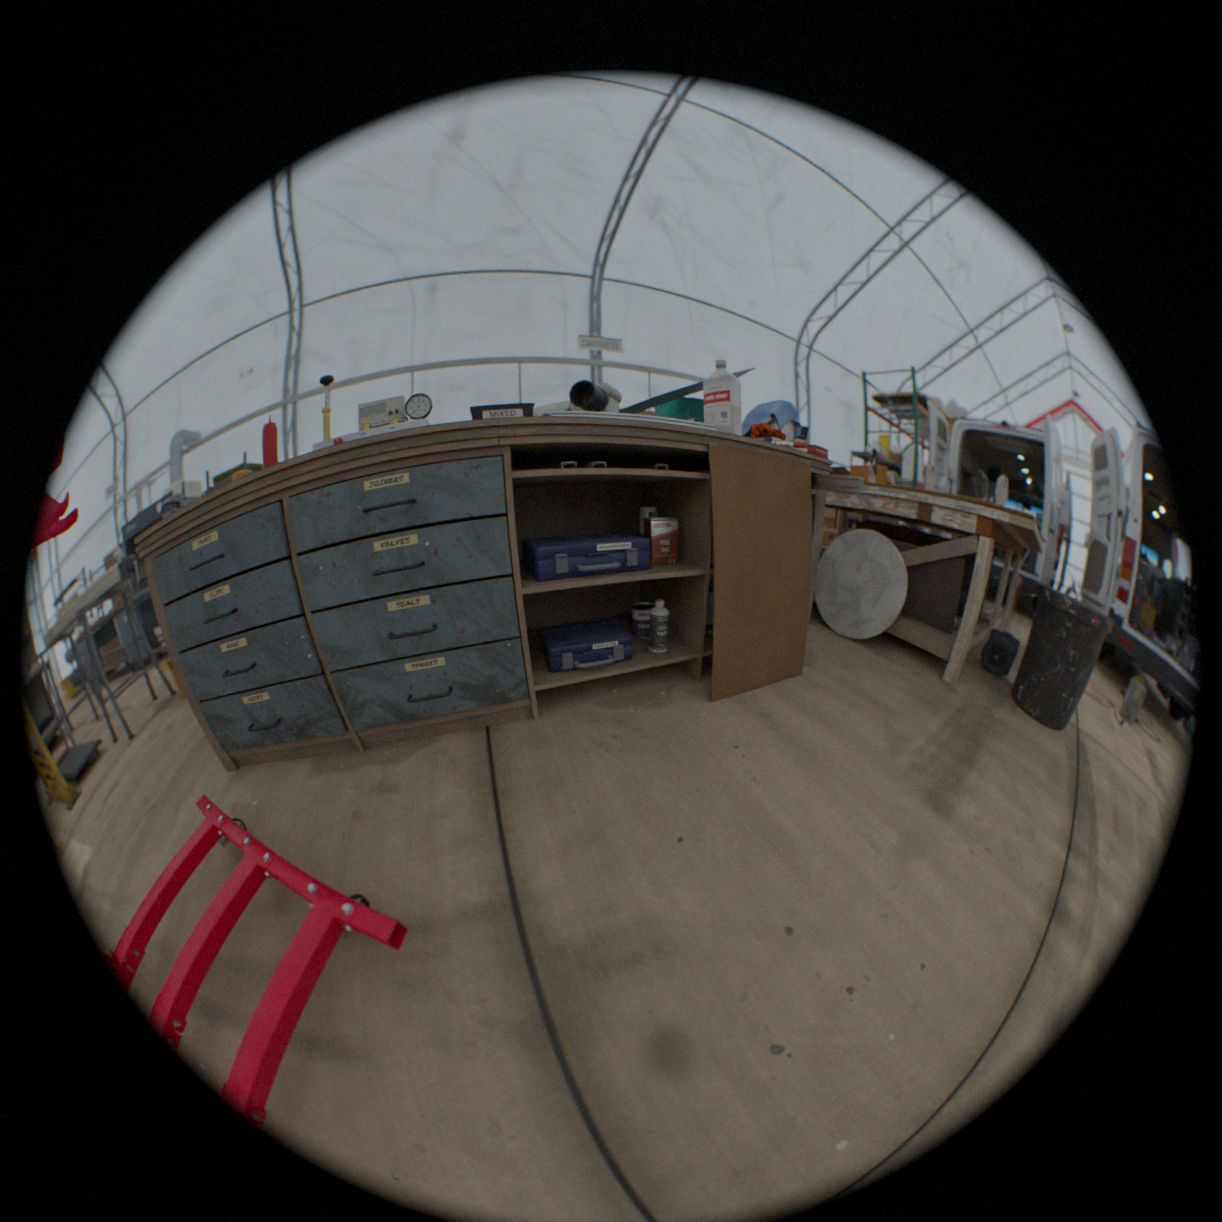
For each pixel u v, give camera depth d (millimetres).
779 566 1129
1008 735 780
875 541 1468
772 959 417
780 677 1294
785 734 1003
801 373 4201
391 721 916
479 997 369
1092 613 441
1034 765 599
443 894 551
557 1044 310
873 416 5090
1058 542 1616
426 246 1614
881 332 3234
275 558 606
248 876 351
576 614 1589
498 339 2831
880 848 576
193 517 425
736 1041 290
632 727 1079
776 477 1018
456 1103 173
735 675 1196
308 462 558
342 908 374
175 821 439
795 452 1021
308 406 2303
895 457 3692
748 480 984
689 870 620
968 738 832
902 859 530
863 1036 223
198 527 455
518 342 2931
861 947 385
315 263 1048
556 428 758
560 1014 357
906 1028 195
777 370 4068
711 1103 192
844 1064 188
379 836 659
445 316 2449
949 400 4535
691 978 411
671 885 591
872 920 428
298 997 204
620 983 412
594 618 1630
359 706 858
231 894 293
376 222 965
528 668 1036
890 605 1420
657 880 604
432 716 962
